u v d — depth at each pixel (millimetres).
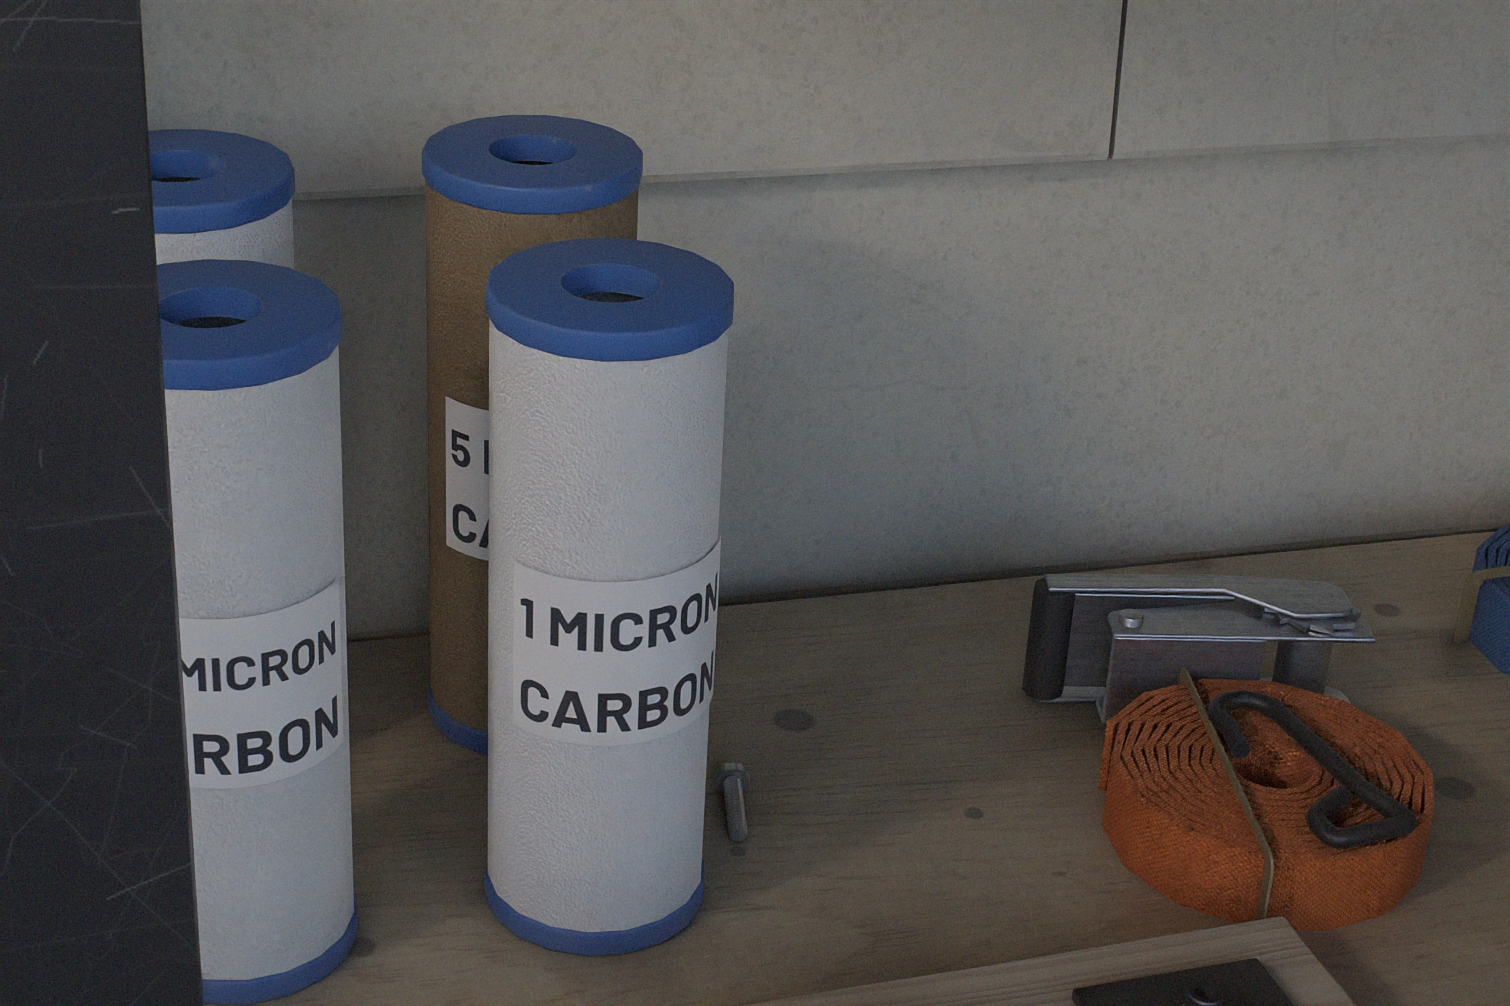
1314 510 974
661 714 668
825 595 941
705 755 697
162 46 770
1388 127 902
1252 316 931
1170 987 664
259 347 593
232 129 787
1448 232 941
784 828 758
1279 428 954
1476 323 961
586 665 655
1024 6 845
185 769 328
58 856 329
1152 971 677
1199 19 865
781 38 825
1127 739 766
